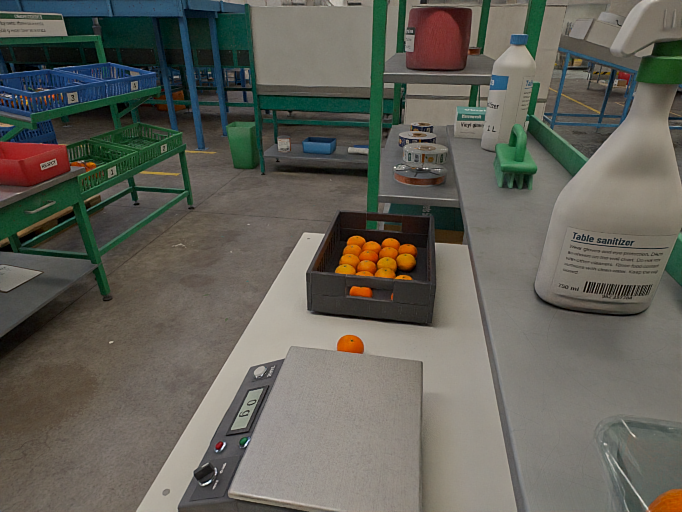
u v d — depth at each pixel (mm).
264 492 555
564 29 17476
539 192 727
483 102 4129
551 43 3813
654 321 407
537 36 1221
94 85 2790
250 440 626
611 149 362
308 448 614
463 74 1302
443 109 4219
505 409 313
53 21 2954
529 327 398
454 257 1321
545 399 321
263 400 734
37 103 2571
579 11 17115
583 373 345
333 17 4009
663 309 425
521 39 868
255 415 702
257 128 4592
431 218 1285
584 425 300
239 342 959
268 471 582
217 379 858
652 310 423
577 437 291
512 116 913
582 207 377
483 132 972
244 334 985
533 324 402
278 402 689
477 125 1063
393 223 1648
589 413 309
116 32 6270
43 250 2819
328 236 1179
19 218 1966
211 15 5812
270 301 1104
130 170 3003
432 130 2364
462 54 1377
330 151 4793
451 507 632
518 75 875
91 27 6297
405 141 2093
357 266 1173
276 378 739
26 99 2489
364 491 557
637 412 311
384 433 637
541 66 3908
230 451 655
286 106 4481
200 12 5818
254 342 960
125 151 3065
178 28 6100
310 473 579
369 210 1554
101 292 2600
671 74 325
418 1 5445
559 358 361
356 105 4359
